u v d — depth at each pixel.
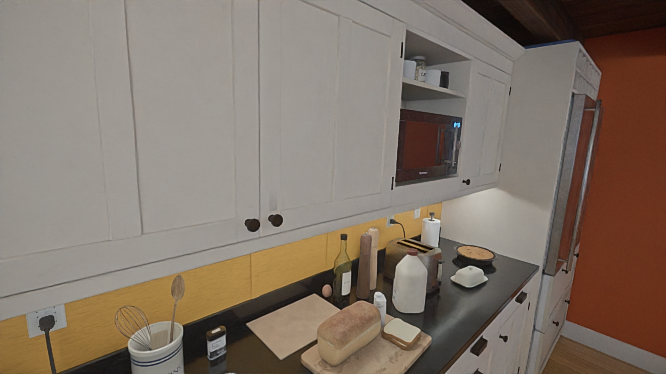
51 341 0.771
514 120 1.793
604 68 2.231
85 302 0.808
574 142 1.637
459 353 1.036
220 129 0.649
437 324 1.175
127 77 0.515
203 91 0.613
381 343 1.027
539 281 1.780
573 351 2.372
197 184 0.633
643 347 2.214
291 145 0.783
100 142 0.511
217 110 0.638
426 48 1.243
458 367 1.119
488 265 1.741
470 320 1.209
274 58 0.700
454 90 1.469
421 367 0.954
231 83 0.650
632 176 2.175
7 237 0.452
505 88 1.758
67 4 0.459
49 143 0.468
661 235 2.097
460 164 1.482
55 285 0.496
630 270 2.228
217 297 1.071
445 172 1.399
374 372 0.901
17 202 0.454
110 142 0.512
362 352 0.982
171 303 0.964
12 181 0.447
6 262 0.448
